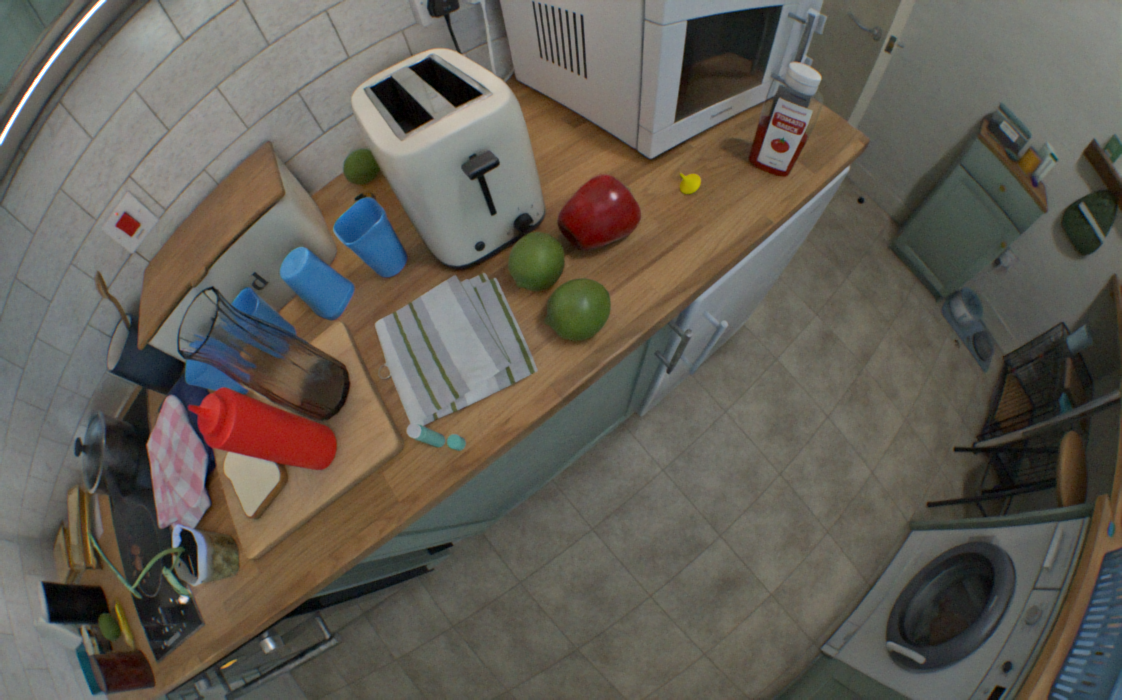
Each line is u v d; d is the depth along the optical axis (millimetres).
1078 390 591
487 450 393
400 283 479
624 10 323
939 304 1331
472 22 511
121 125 214
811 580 1025
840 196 1590
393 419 413
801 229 687
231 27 256
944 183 960
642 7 304
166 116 272
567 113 580
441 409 409
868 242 1480
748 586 1053
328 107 478
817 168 504
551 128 567
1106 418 441
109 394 427
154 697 236
